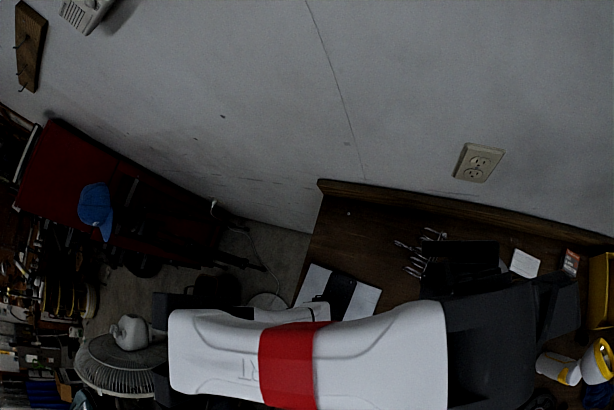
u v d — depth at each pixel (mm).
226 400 1030
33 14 116
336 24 186
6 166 1640
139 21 206
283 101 339
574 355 232
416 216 534
